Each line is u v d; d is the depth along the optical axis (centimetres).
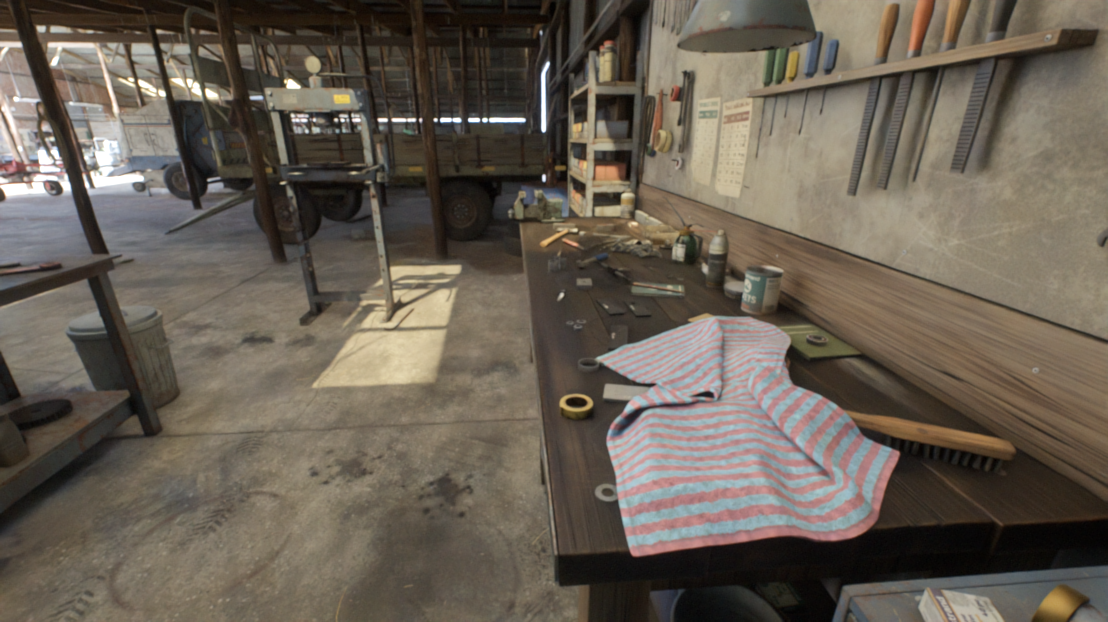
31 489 171.9
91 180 1335.2
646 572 54.2
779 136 129.7
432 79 2271.6
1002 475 64.3
